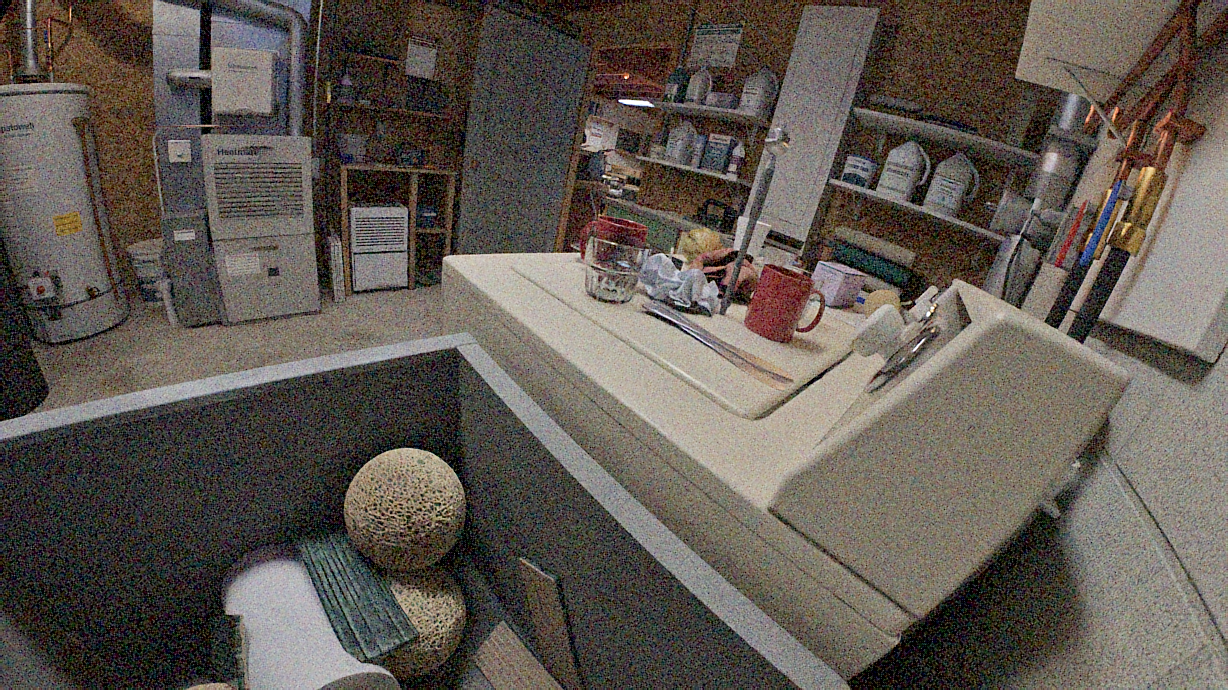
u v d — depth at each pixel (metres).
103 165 1.239
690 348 0.457
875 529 0.195
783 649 0.210
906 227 1.519
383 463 0.379
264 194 1.543
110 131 1.197
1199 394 0.135
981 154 1.183
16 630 0.131
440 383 0.454
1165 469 0.144
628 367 0.383
